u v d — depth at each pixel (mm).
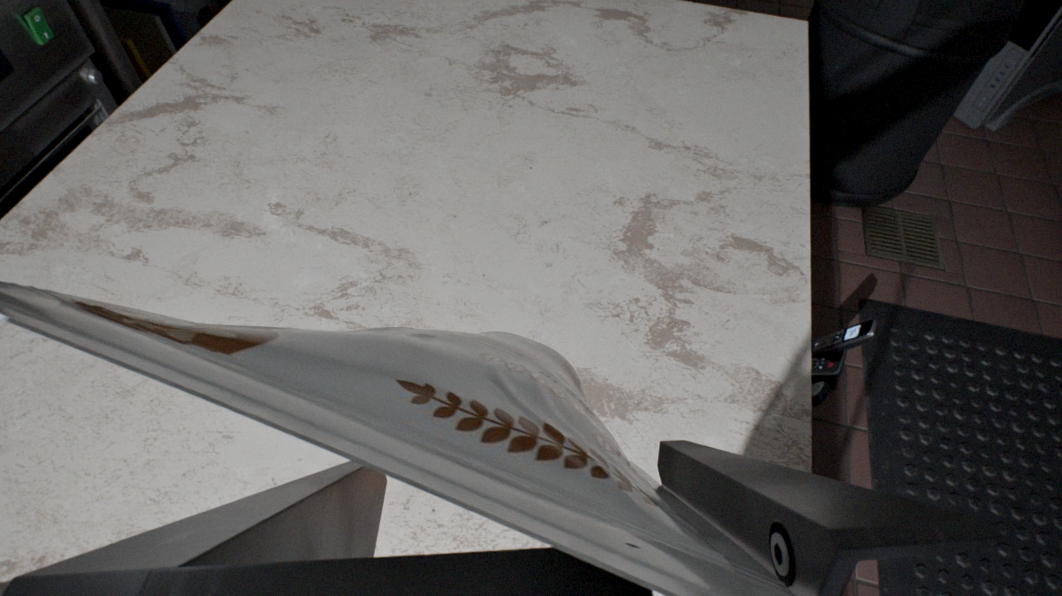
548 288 594
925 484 1242
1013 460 1278
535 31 855
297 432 60
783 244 637
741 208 666
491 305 580
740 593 64
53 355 534
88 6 908
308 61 798
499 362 134
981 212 1714
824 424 1320
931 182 1779
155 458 484
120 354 66
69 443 489
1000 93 1800
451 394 102
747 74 811
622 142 723
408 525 460
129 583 69
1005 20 1306
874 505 81
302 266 601
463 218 644
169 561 73
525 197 665
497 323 569
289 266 600
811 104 1570
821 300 1515
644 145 721
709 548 85
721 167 703
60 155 918
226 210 641
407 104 752
